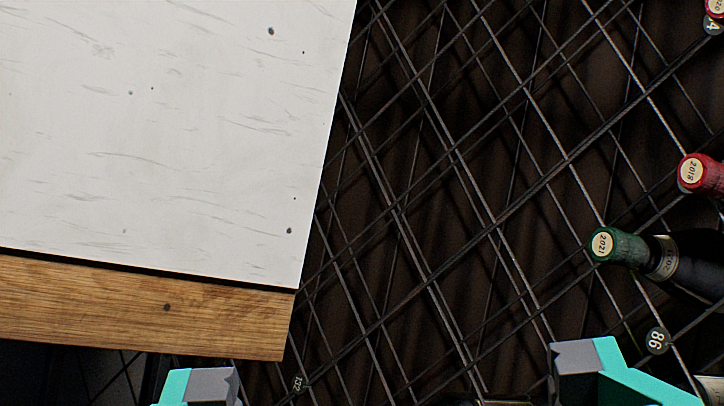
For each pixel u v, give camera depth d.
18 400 1.639
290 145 0.823
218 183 0.779
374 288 1.470
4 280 0.673
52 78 0.673
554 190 1.292
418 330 1.405
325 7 0.829
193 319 0.786
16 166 0.663
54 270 0.699
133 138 0.723
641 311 1.185
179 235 0.760
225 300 0.805
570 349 0.226
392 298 1.445
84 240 0.705
